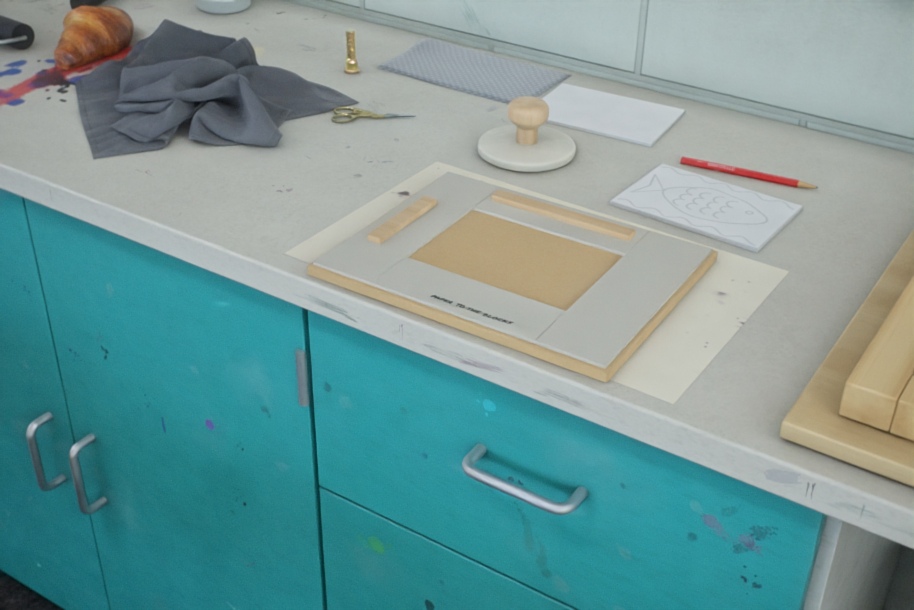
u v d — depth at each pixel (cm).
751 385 84.9
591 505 92.7
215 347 111.2
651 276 95.5
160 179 111.5
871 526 76.0
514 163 113.7
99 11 138.3
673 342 89.4
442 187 108.5
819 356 88.3
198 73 122.1
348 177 112.6
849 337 87.3
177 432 121.9
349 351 100.6
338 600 119.6
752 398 83.6
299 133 121.2
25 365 133.5
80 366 126.8
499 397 92.9
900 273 95.5
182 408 119.3
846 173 115.6
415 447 101.6
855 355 85.3
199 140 117.5
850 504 76.1
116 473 133.2
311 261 98.8
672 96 131.8
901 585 144.6
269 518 119.6
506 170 114.6
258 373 109.3
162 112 118.1
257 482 117.8
